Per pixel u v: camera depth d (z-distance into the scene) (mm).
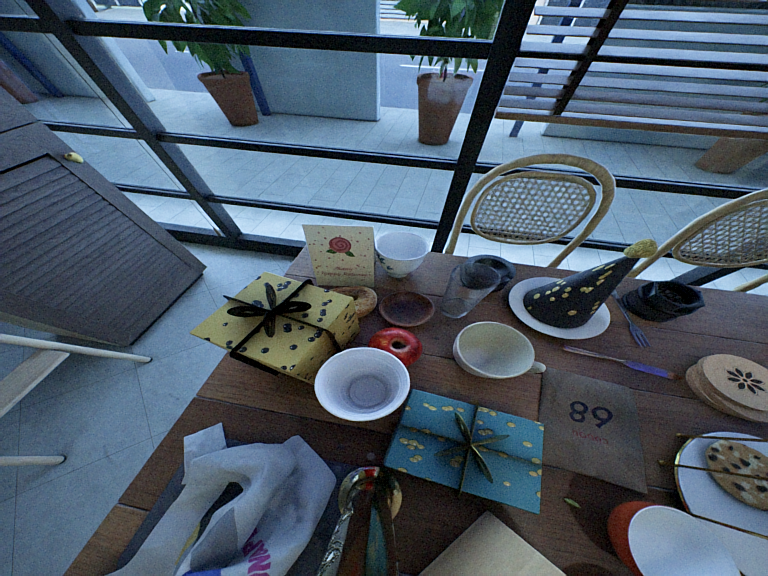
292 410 344
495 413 306
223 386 361
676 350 409
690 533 253
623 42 2044
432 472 269
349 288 440
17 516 802
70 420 972
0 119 641
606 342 416
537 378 377
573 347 403
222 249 1569
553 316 406
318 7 2166
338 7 2145
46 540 770
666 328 435
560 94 567
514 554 205
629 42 2039
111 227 925
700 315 452
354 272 450
